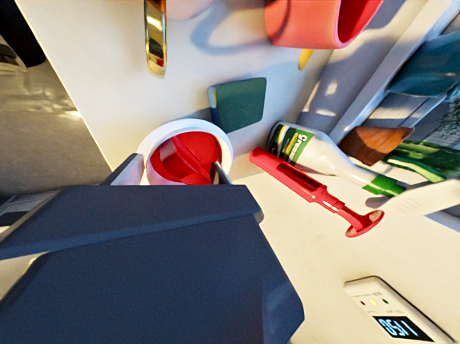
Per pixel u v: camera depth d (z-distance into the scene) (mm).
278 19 123
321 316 356
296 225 378
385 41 184
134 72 106
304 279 386
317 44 116
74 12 76
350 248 267
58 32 77
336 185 269
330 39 104
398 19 172
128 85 109
